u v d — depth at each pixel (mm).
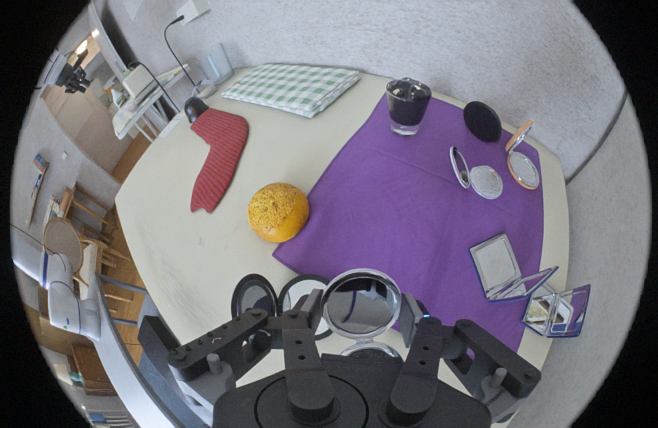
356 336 121
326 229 224
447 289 177
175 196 299
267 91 363
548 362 107
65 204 652
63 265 243
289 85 360
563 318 96
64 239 432
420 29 230
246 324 79
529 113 218
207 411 412
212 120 369
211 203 266
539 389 84
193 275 227
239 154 303
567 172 218
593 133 104
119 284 590
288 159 285
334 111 320
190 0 236
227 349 62
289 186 227
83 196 1044
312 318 102
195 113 393
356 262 206
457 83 284
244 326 77
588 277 105
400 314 120
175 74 436
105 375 445
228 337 66
